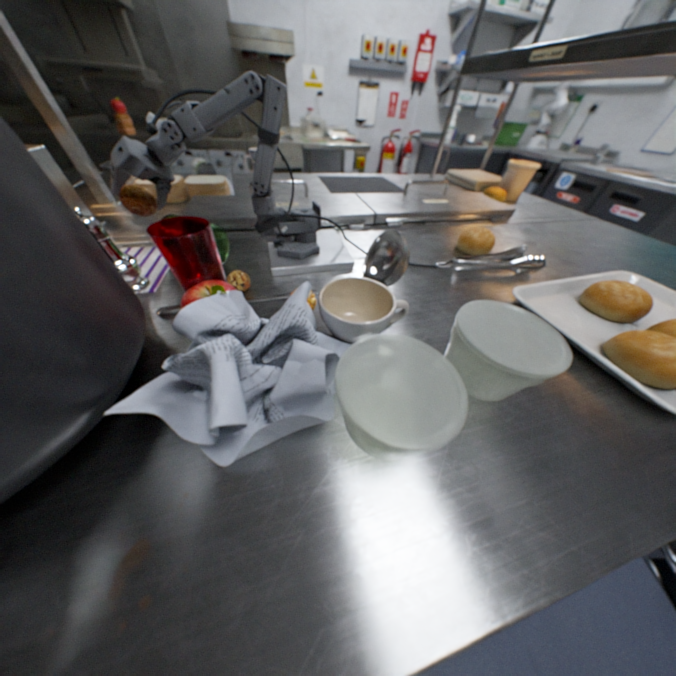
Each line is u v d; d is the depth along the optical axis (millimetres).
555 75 762
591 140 2301
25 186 149
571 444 240
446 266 477
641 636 720
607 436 248
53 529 173
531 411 265
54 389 158
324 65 2107
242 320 271
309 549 173
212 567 164
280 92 300
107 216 588
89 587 154
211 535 175
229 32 1403
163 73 1908
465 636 148
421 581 164
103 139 1567
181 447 217
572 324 377
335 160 2656
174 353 294
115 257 338
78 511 181
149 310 349
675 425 262
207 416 215
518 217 774
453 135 2522
